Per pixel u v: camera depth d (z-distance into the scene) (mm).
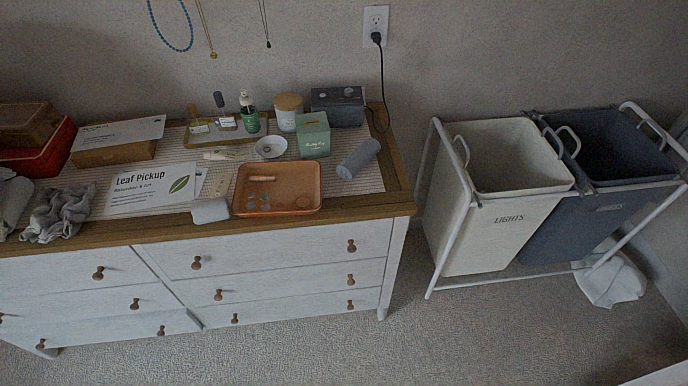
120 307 1062
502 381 1283
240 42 933
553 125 1250
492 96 1176
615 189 1012
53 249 782
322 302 1213
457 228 1063
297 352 1358
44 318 1061
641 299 1476
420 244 1666
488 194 986
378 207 839
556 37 1033
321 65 1014
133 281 960
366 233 908
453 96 1157
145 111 1058
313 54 985
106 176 914
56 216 805
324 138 896
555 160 1077
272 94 1068
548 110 1254
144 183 891
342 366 1324
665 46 1101
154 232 799
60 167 923
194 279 985
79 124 1062
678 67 1172
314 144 905
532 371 1303
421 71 1069
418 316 1444
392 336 1394
